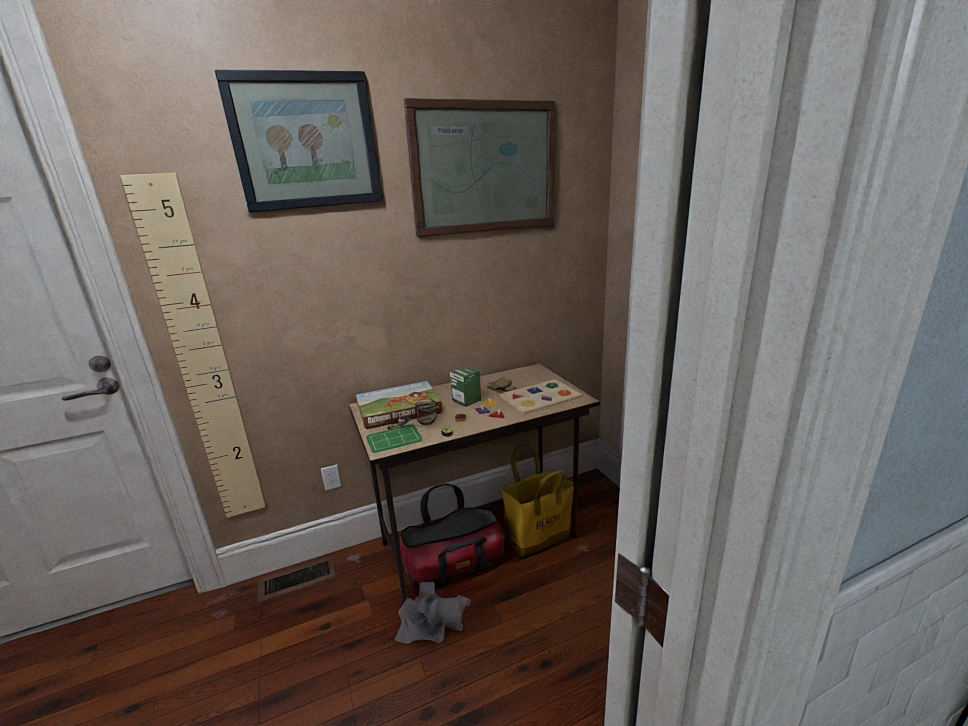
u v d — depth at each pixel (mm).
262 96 1529
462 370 1899
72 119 1378
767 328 384
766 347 388
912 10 281
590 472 2651
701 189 417
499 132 1863
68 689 1630
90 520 1821
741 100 355
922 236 346
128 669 1687
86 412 1698
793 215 347
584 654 1651
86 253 1479
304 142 1614
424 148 1774
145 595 1997
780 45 324
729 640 491
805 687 533
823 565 461
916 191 330
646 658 642
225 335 1723
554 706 1494
